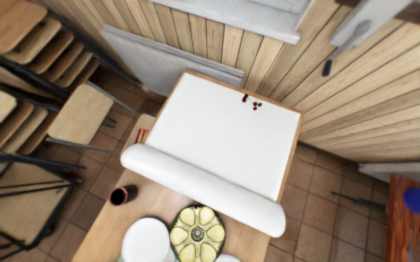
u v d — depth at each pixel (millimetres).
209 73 768
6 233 1041
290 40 503
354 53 483
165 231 523
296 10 504
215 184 503
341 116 788
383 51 446
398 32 394
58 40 880
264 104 679
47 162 1032
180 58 759
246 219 466
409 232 768
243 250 516
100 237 531
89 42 979
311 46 517
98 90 707
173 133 642
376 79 532
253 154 613
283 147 621
